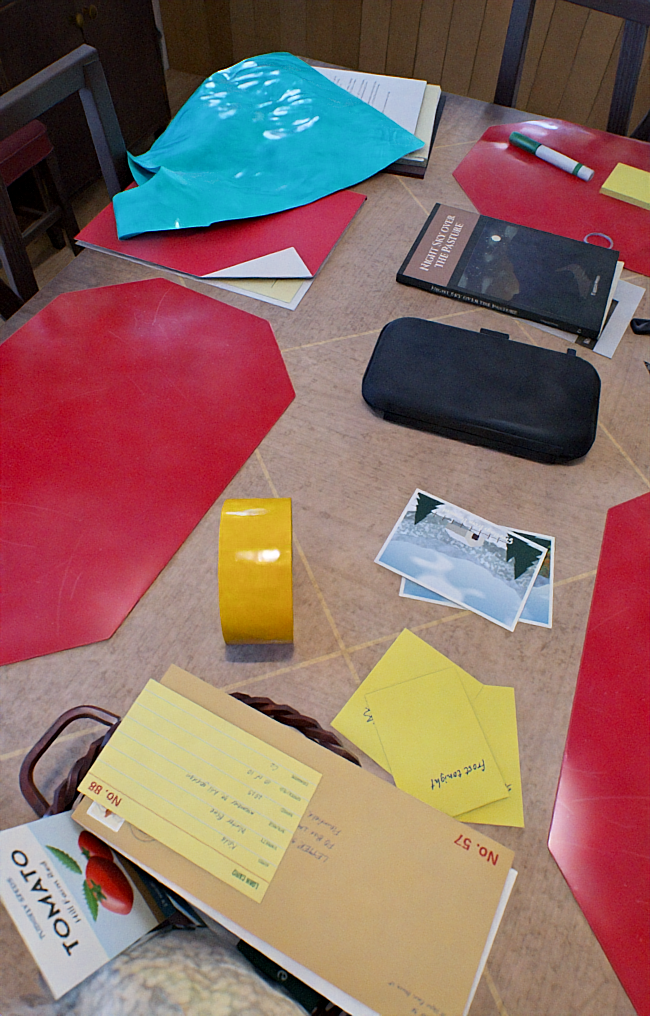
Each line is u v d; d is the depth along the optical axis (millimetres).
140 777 376
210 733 390
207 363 668
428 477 599
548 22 1935
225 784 375
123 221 750
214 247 765
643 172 878
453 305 732
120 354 671
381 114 905
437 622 520
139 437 612
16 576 529
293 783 377
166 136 936
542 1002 386
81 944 302
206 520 567
